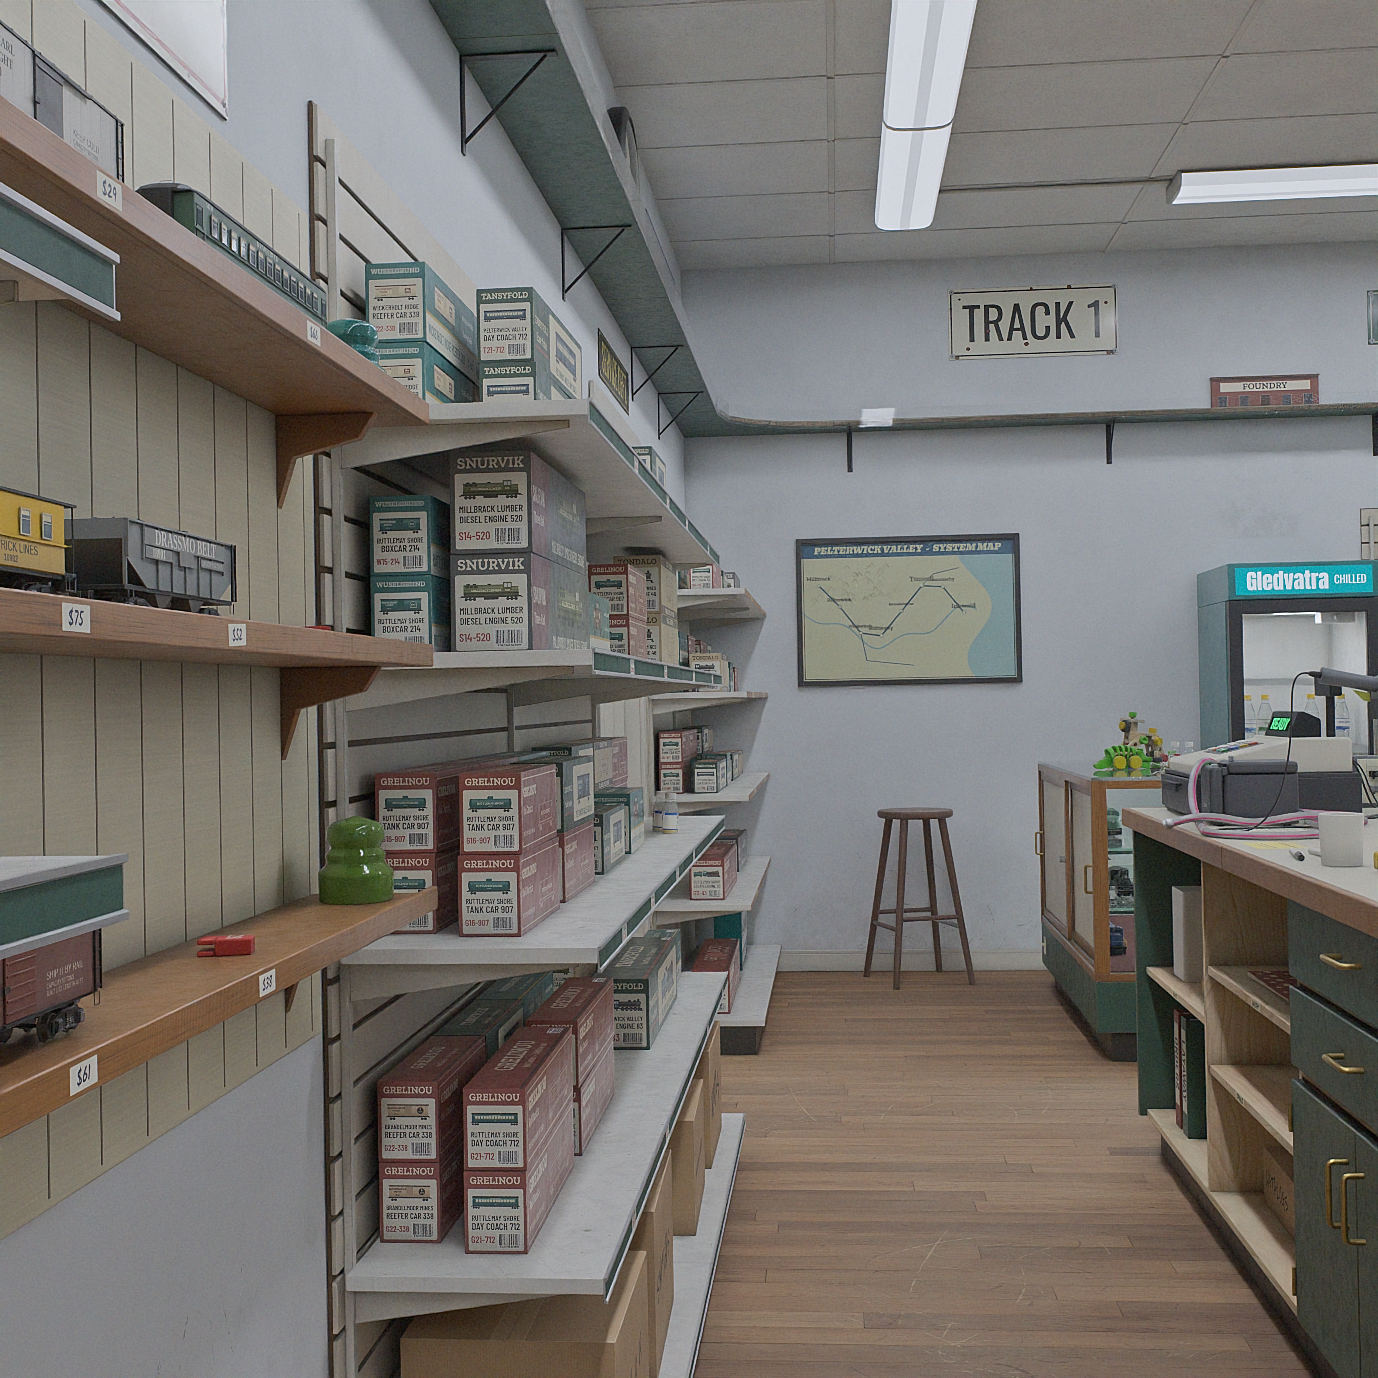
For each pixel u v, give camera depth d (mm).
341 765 2199
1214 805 3843
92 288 816
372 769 2373
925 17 4677
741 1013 5945
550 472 2456
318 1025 2112
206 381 1775
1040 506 7510
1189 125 5840
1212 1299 3397
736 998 6246
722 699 5872
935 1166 4395
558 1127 2501
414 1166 2286
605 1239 2287
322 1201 2152
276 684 1979
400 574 2297
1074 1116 4887
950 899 7530
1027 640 7510
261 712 1925
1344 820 2920
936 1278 3551
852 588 7575
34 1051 1150
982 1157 4472
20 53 1133
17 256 741
